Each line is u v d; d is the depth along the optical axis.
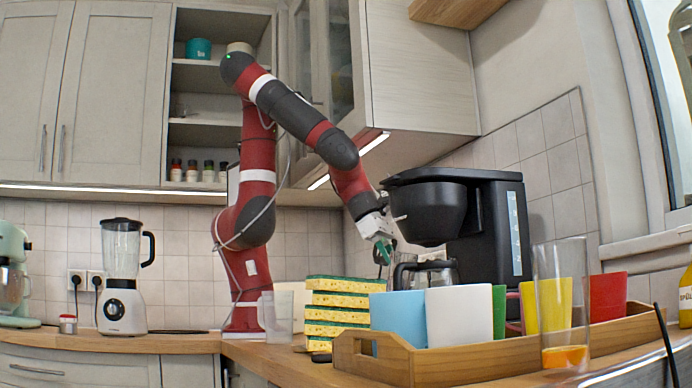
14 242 1.553
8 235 1.504
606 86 1.079
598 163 1.040
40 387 1.346
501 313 0.773
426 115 1.401
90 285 1.956
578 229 1.078
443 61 1.459
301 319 1.819
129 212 2.110
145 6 1.981
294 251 2.309
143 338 1.531
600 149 1.035
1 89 1.721
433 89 1.427
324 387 0.662
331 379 0.677
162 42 1.975
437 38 1.471
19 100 1.743
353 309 0.994
